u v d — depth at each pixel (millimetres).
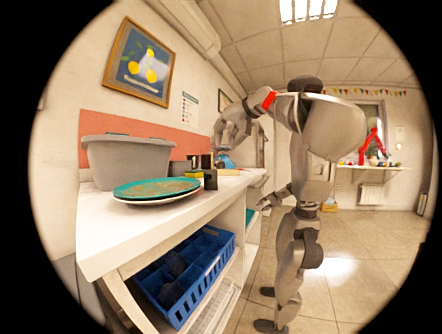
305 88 332
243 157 1079
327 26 643
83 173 298
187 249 470
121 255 76
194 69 873
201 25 624
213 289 308
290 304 289
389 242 683
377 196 1316
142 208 157
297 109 138
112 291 69
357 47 736
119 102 415
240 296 577
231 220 554
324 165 285
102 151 199
